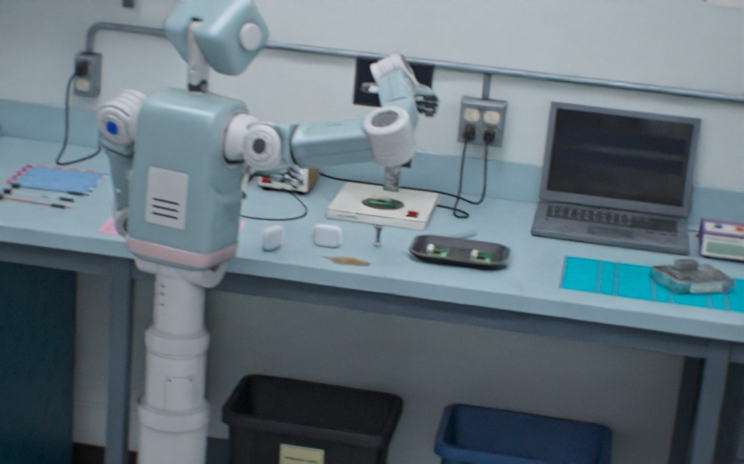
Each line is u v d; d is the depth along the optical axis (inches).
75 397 156.37
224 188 108.38
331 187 141.15
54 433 148.33
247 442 141.26
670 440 146.75
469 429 146.55
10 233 122.72
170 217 107.58
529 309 117.10
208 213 106.75
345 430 138.74
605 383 146.26
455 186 142.44
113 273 123.90
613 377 145.95
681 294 120.10
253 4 106.50
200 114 105.53
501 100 139.96
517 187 141.46
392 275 118.75
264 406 149.49
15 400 136.61
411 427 150.96
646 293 119.62
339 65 141.99
